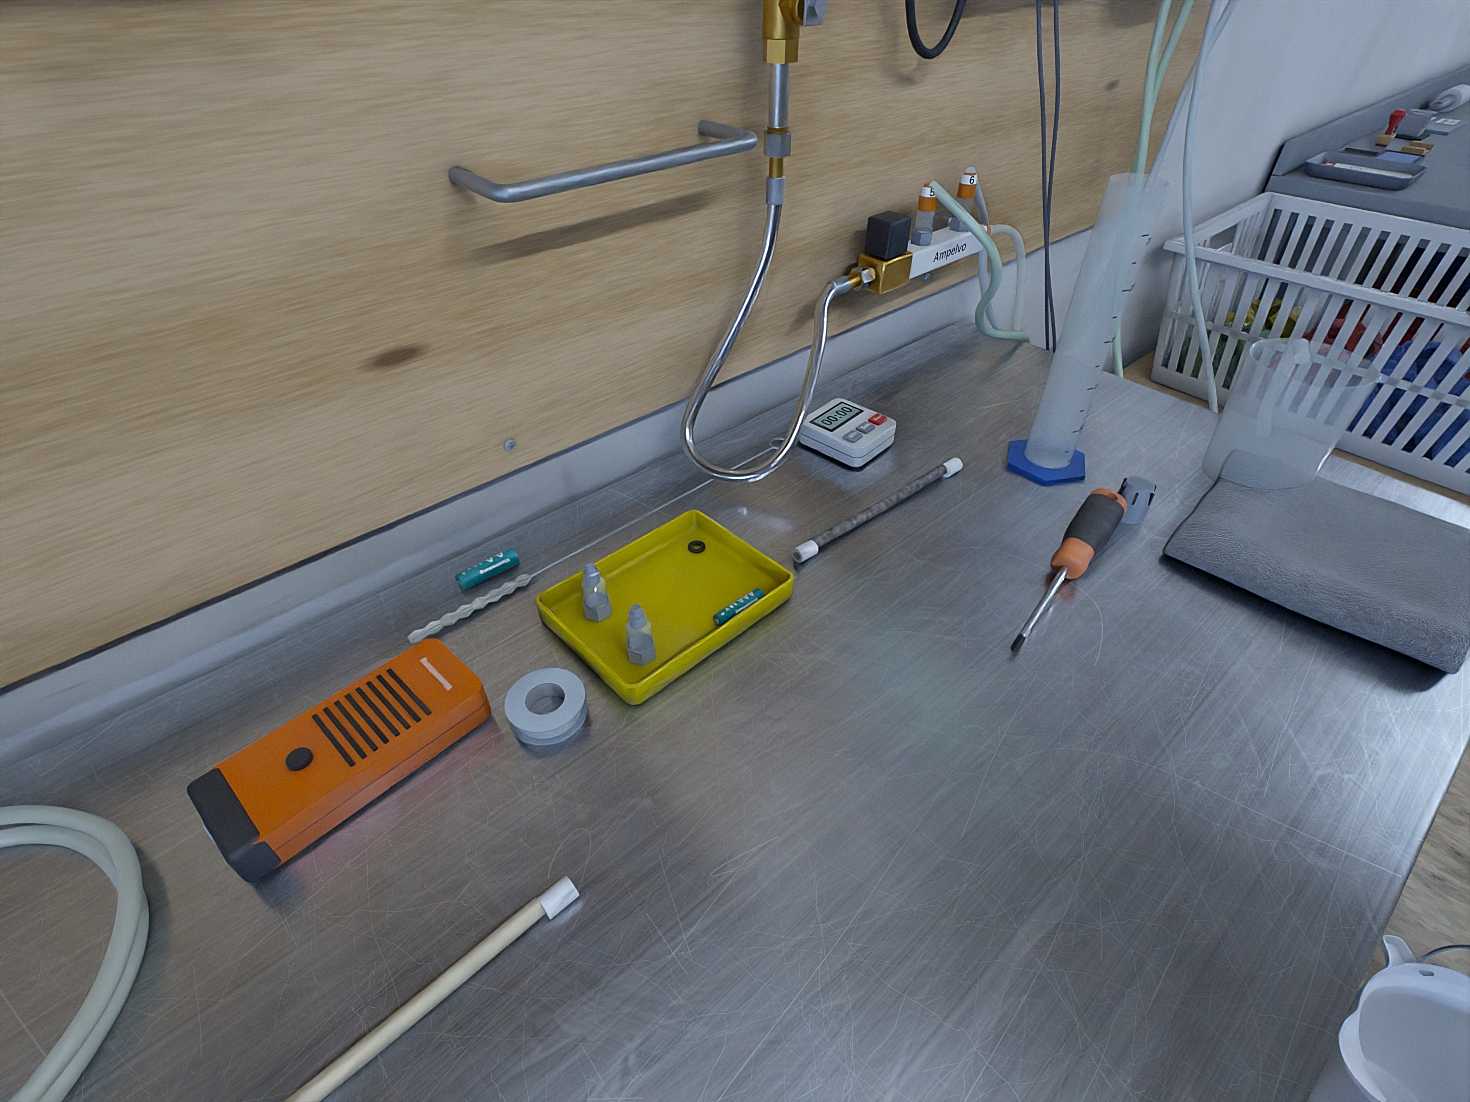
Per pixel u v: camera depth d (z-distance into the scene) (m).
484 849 0.417
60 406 0.384
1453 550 0.581
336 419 0.482
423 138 0.434
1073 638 0.535
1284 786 0.443
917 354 0.881
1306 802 0.435
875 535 0.625
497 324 0.523
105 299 0.375
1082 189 0.982
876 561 0.600
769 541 0.620
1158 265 1.341
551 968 0.369
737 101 0.563
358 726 0.443
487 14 0.424
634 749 0.466
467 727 0.470
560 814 0.433
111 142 0.348
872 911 0.389
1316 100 1.460
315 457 0.485
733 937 0.380
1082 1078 0.333
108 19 0.328
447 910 0.391
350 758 0.426
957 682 0.505
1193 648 0.527
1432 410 1.098
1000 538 0.621
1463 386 1.237
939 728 0.477
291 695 0.501
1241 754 0.460
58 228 0.350
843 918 0.387
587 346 0.583
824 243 0.704
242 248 0.402
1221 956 0.371
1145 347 1.516
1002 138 0.809
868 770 0.454
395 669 0.477
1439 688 0.498
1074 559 0.566
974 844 0.417
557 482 0.656
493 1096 0.330
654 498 0.667
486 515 0.622
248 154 0.384
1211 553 0.578
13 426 0.376
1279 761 0.456
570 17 0.454
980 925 0.384
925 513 0.648
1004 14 0.712
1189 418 0.766
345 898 0.397
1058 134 0.878
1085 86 0.865
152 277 0.383
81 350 0.378
